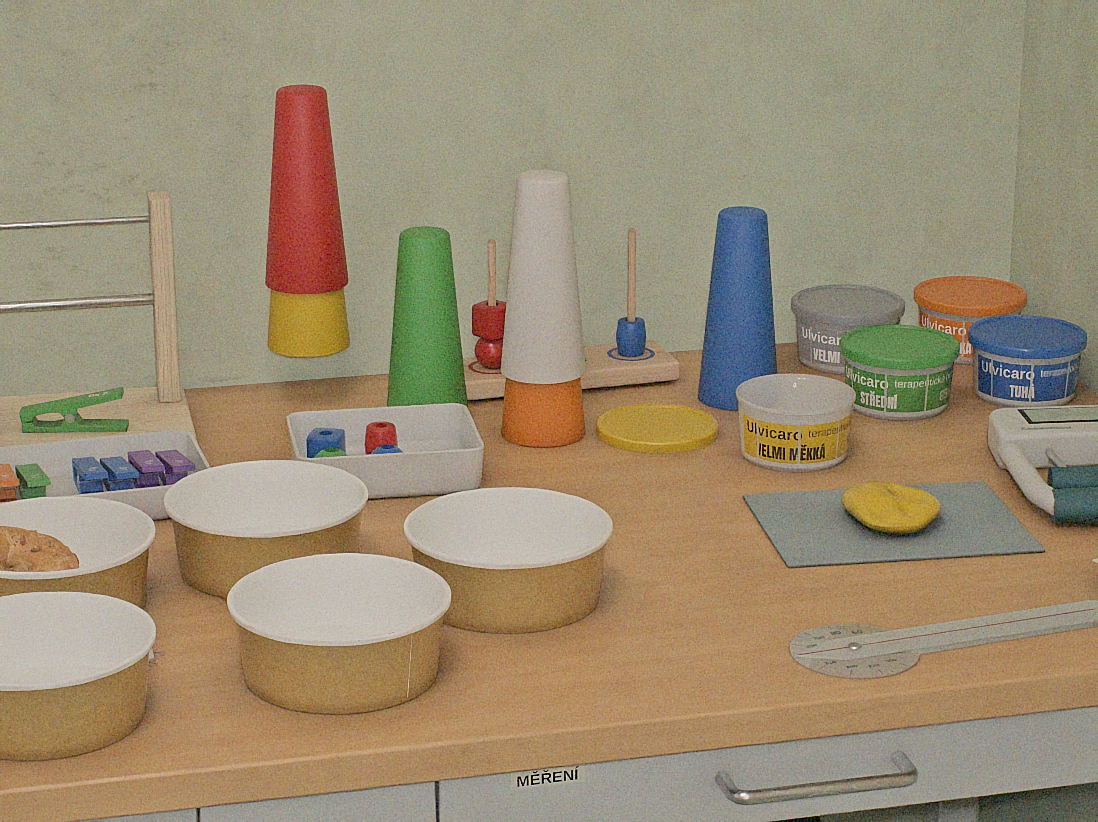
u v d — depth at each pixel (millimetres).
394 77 2348
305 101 2231
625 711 1754
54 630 1800
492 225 2413
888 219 2508
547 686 1791
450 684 1794
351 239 2385
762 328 2316
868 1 2434
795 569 1986
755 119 2443
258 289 2378
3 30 2252
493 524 1987
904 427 2287
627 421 2280
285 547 1912
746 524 2072
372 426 2180
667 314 2483
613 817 1805
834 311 2418
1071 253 2418
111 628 1788
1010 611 1912
